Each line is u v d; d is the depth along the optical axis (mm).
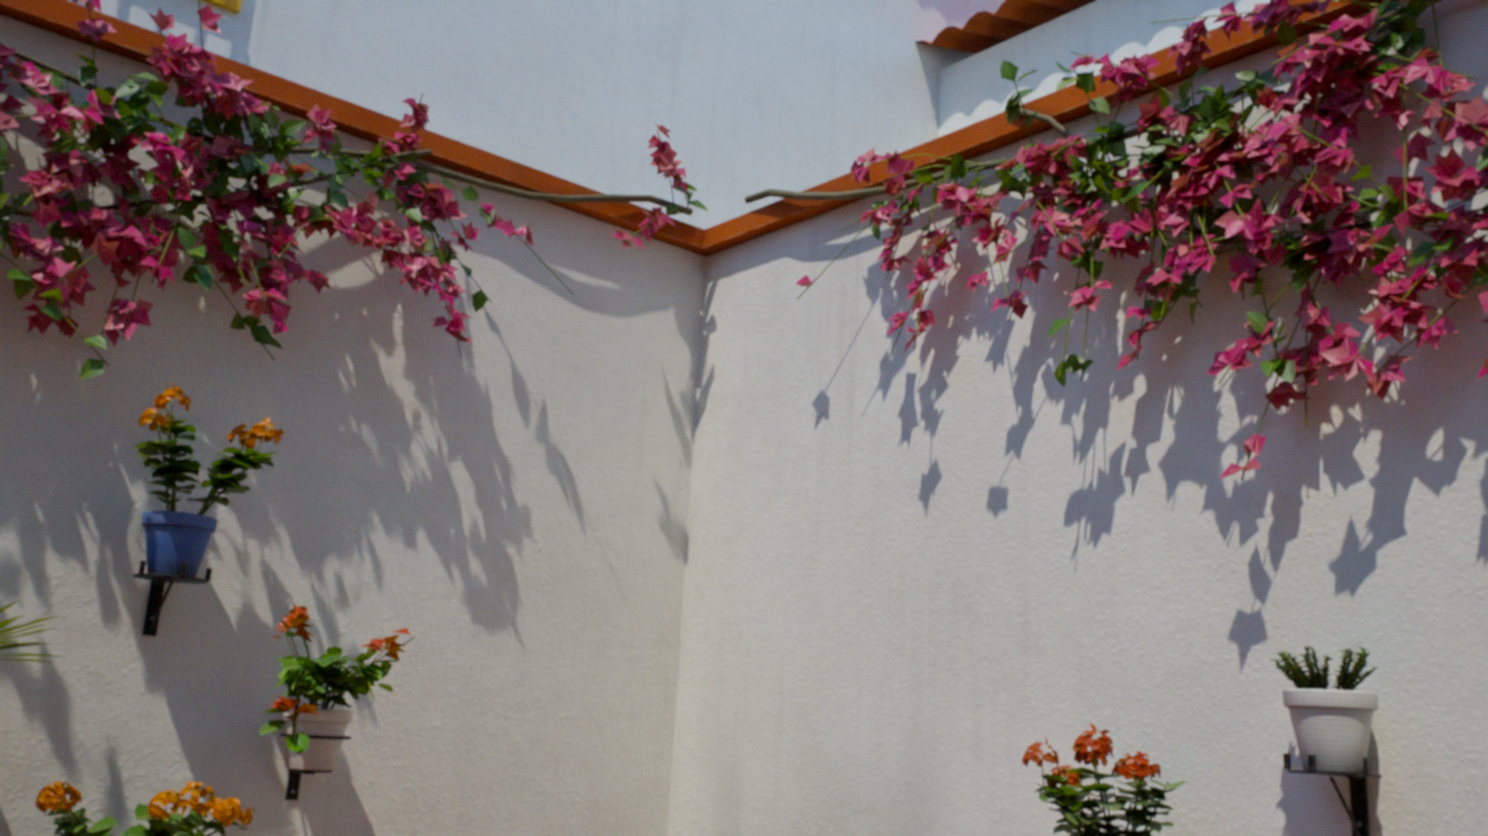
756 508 3002
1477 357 1864
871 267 2866
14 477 2243
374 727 2593
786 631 2845
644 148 5747
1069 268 2451
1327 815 1898
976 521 2502
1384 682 1874
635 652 3026
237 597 2457
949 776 2432
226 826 2257
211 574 2432
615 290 3143
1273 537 2043
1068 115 2497
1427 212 1881
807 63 6517
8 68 2236
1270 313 2122
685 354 3256
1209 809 2036
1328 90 2020
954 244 2689
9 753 2178
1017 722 2340
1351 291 2025
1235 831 1997
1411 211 1882
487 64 5274
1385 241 1947
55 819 2149
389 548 2670
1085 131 2486
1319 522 1992
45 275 2191
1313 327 2011
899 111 6931
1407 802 1819
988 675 2409
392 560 2670
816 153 6463
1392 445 1931
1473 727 1774
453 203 2734
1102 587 2261
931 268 2636
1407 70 1913
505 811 2752
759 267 3169
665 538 3131
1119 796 2008
